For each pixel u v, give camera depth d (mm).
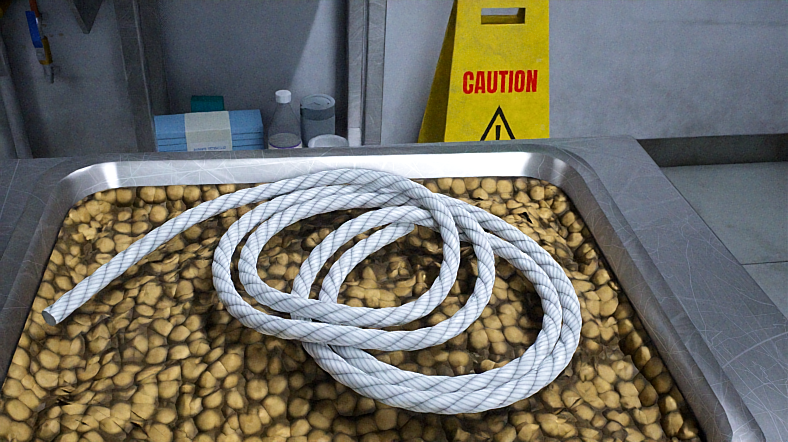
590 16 2005
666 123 2238
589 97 2144
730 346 412
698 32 2085
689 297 444
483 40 1730
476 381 331
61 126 1935
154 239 403
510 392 328
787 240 2043
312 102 1876
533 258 410
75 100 1903
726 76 2180
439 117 1988
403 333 346
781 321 430
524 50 1754
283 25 1883
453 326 359
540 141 585
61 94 1888
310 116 1853
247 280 374
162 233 407
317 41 1920
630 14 2021
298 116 2029
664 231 496
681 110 2220
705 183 2260
